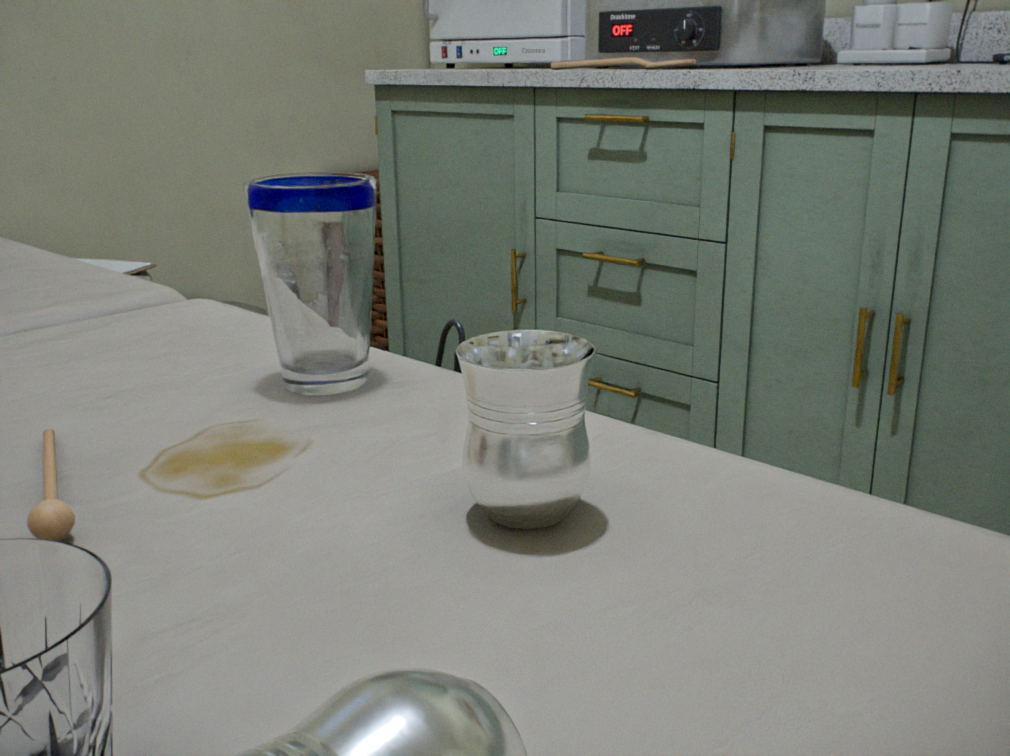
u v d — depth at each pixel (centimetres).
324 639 41.0
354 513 52.2
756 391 174.5
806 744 34.4
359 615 42.7
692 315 180.2
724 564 46.5
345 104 268.8
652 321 186.9
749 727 35.3
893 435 157.8
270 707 36.8
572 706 36.6
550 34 206.4
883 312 154.0
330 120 266.4
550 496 48.2
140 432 64.1
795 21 177.4
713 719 35.7
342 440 62.2
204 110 239.7
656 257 181.8
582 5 207.6
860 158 151.6
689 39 175.8
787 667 38.7
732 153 165.4
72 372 76.6
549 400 46.8
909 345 152.4
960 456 151.8
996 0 180.5
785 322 167.3
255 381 73.8
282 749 24.8
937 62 179.9
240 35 242.4
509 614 42.6
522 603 43.4
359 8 265.6
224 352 81.2
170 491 55.3
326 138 266.7
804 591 44.1
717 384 179.2
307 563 47.2
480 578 45.6
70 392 72.0
